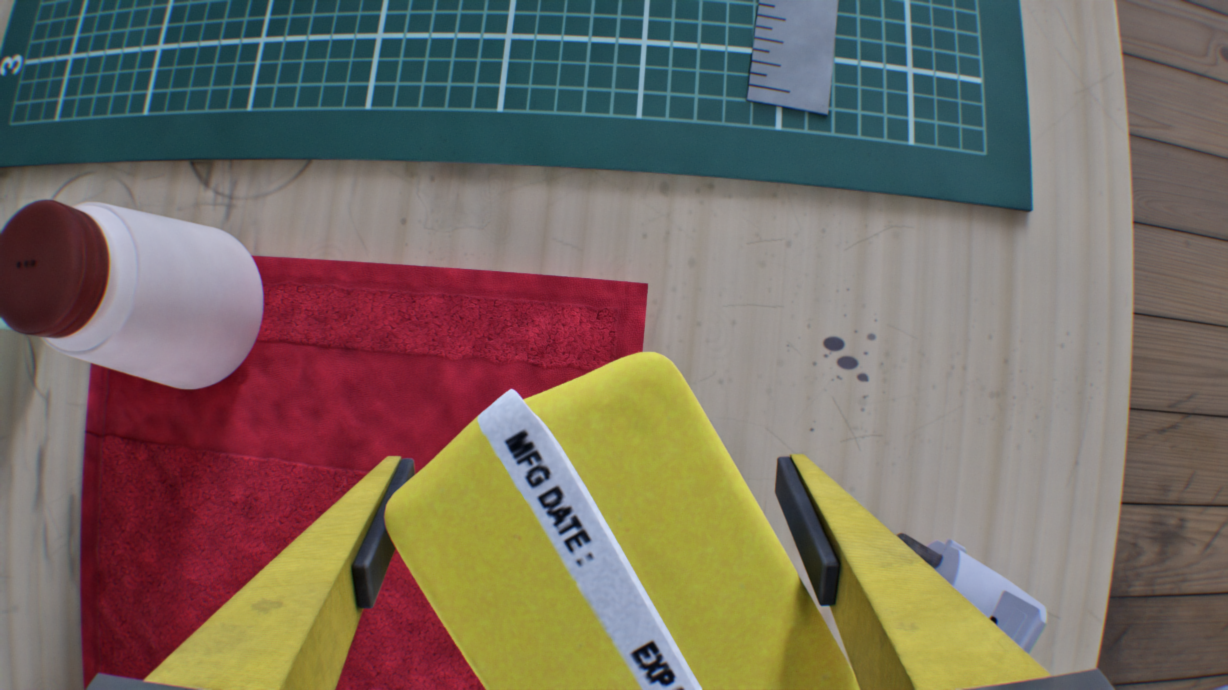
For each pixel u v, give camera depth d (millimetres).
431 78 324
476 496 107
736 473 111
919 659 80
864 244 320
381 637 311
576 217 323
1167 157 1203
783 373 318
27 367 324
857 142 320
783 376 318
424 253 323
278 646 81
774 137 320
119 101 327
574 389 111
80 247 212
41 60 330
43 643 317
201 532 314
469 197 324
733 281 320
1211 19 1216
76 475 321
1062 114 322
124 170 328
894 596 92
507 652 107
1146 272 1193
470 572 107
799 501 119
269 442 316
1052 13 324
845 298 319
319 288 319
